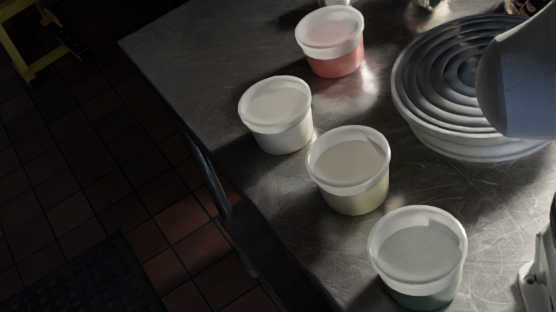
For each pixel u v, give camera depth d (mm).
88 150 2742
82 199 2556
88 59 3194
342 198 986
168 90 1355
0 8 3010
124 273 2256
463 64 1072
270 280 1737
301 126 1110
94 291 2233
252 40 1390
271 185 1107
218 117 1257
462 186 1001
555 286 774
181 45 1449
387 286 881
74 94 3035
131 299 2169
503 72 607
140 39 1508
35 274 2364
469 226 952
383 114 1146
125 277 2237
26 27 3571
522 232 923
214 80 1335
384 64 1230
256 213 1097
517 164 1001
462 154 1032
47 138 2872
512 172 994
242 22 1444
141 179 2541
